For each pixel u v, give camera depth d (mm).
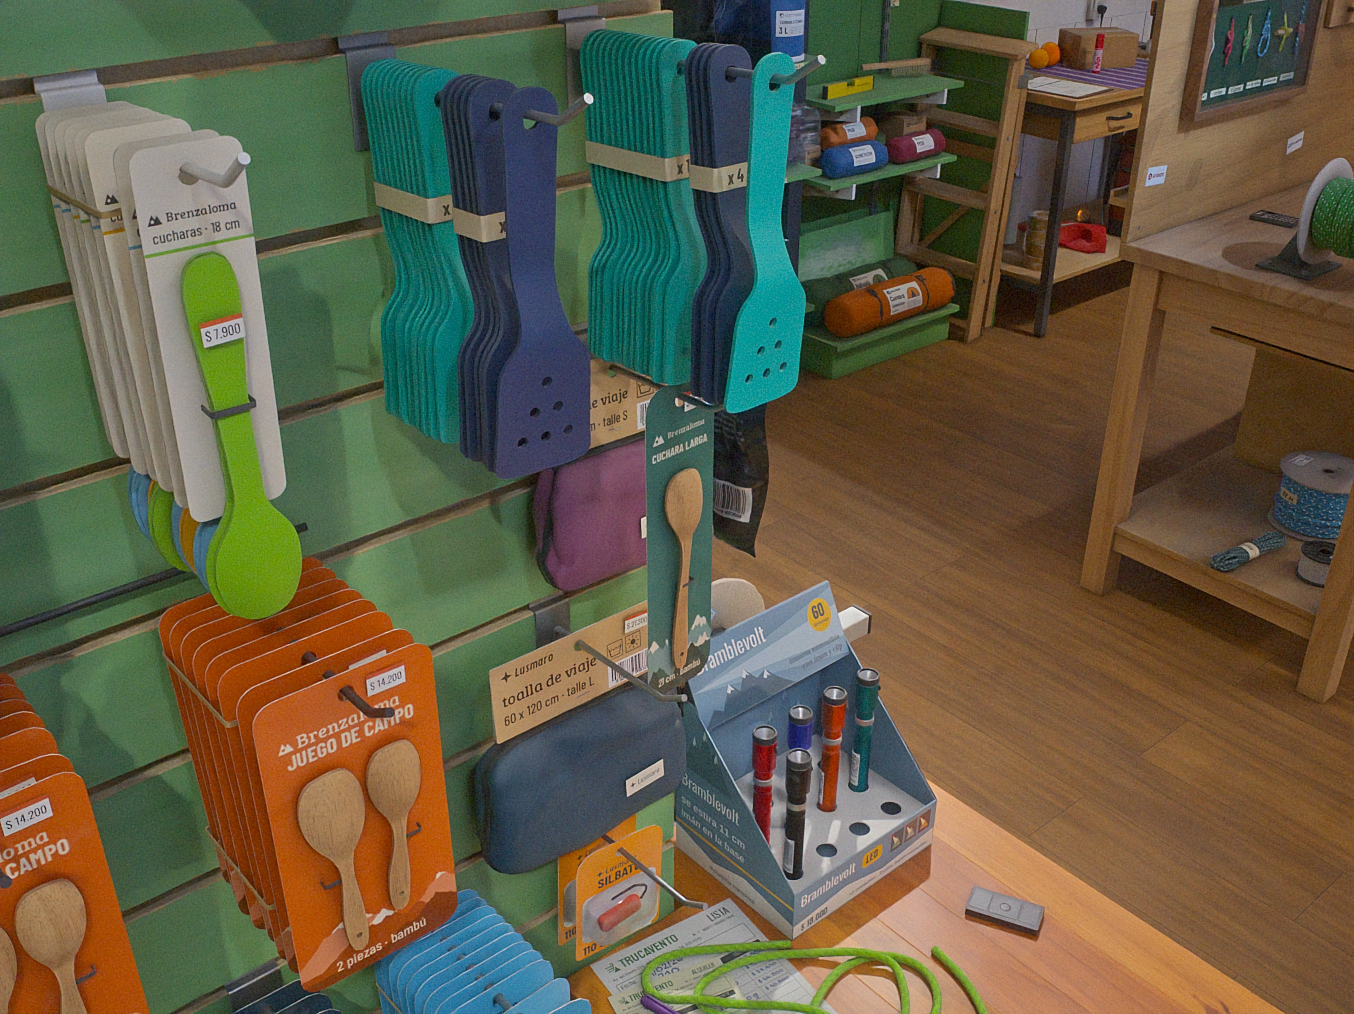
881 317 4532
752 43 996
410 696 715
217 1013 912
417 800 749
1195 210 3083
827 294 4565
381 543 854
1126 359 3073
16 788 620
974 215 4869
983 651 3139
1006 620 3253
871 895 1232
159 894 843
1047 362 4677
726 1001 1108
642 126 776
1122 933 1189
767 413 4303
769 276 740
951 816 1325
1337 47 3239
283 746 673
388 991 971
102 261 601
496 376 683
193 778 827
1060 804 2671
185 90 668
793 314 767
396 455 836
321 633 715
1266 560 3112
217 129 686
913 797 1288
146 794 809
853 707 1315
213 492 612
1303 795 2690
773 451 4063
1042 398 4408
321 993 970
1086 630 3215
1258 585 3016
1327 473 3183
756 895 1204
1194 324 5006
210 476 607
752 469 1176
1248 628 3220
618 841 1049
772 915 1194
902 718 2917
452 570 900
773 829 1249
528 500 921
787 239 4362
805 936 1188
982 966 1157
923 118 4609
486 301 690
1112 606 3307
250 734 680
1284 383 3399
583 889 1051
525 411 686
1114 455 3182
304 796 688
